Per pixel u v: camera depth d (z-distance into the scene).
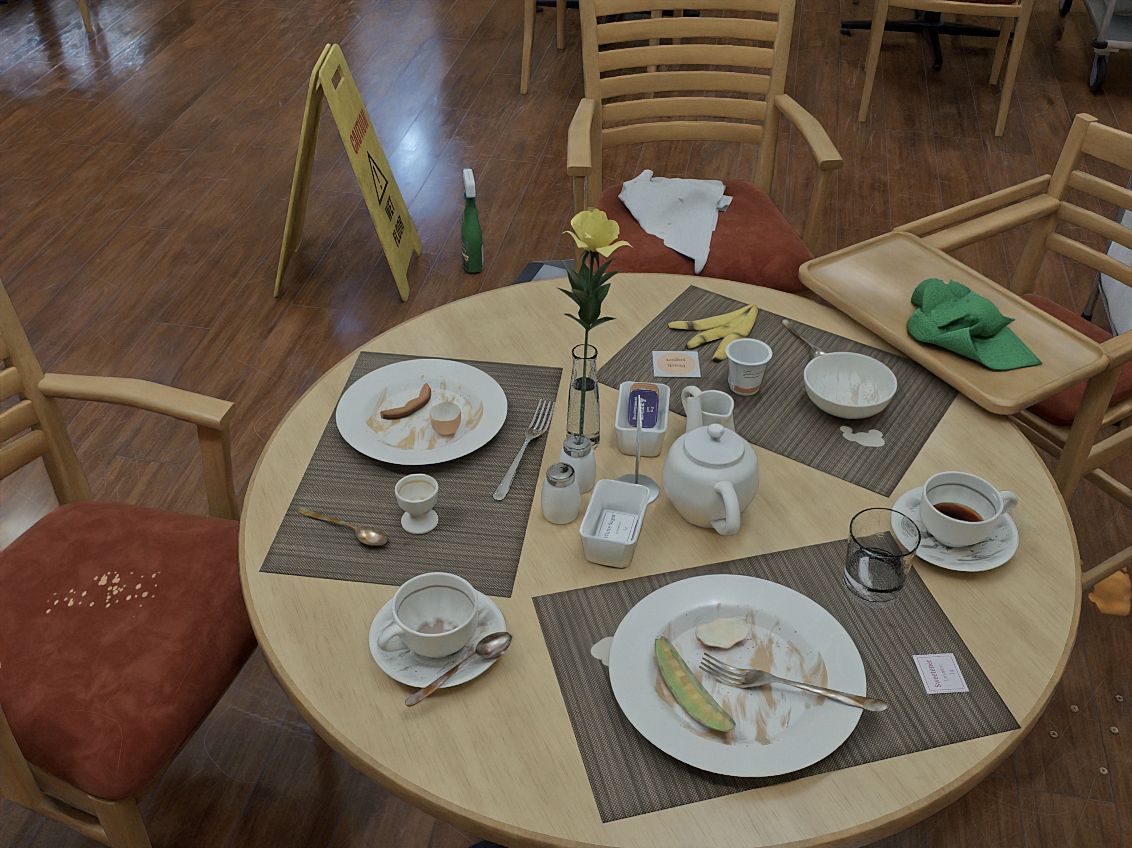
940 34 4.709
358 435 1.554
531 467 1.537
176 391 1.762
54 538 1.764
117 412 2.770
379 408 1.620
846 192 3.660
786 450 1.566
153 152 3.824
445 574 1.294
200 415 1.730
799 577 1.386
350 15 4.804
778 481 1.519
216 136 3.921
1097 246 3.419
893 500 1.492
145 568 1.717
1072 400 1.896
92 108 4.081
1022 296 2.141
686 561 1.407
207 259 3.310
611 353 1.737
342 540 1.430
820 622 1.303
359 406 1.604
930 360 1.667
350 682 1.265
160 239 3.393
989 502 1.419
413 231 3.313
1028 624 1.333
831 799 1.156
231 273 3.254
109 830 1.541
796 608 1.319
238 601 1.681
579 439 1.470
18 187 3.629
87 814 1.601
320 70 2.821
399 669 1.257
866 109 4.040
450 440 1.568
